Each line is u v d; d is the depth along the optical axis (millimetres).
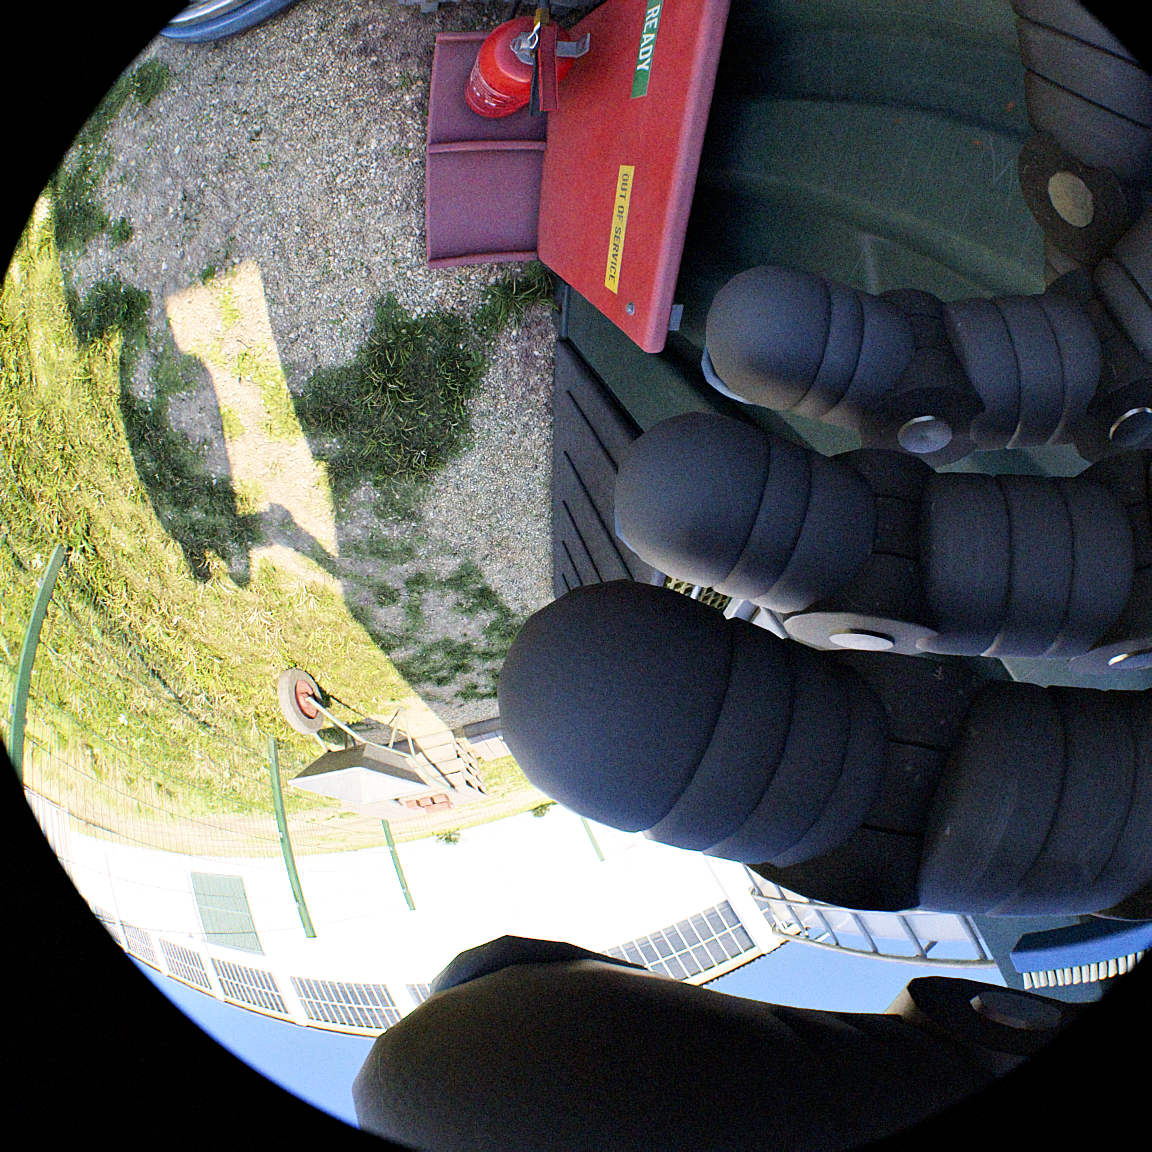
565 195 674
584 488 1233
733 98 367
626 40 340
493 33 299
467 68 502
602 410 976
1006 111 127
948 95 165
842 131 256
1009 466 250
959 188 190
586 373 1070
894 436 50
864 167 258
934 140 185
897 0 111
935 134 181
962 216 201
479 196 762
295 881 1236
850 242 348
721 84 394
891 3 120
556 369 1267
